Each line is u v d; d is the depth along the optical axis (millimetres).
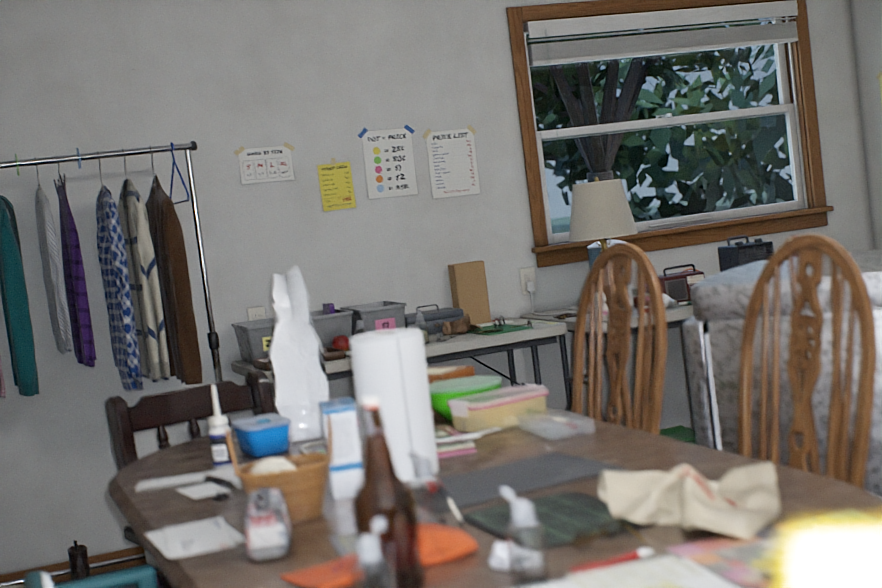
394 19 5631
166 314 5046
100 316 5249
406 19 5649
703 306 3509
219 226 5400
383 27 5615
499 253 5819
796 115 6356
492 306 5813
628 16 5953
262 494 2109
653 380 3106
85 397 5237
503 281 5828
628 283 3276
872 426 3330
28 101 5139
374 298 5630
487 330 5211
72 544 5234
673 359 6124
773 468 2177
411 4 5655
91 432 5248
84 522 5248
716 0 6137
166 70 5314
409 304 5683
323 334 5214
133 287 5112
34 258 5160
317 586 1903
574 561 1898
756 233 6242
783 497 2111
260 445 3030
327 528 2280
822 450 3395
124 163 4984
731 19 6132
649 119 6106
